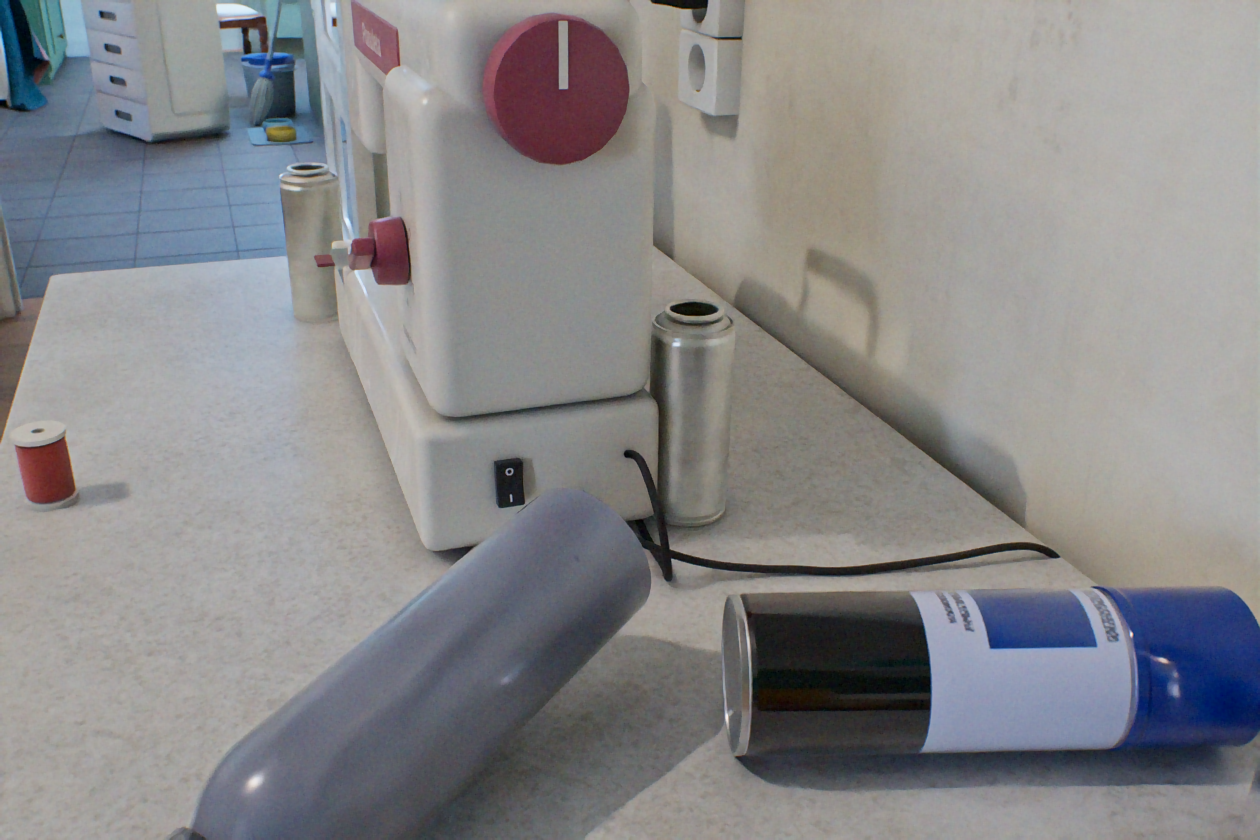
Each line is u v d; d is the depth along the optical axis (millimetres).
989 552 619
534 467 609
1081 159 607
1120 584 619
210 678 526
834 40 825
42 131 5407
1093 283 610
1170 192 553
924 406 775
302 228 917
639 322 597
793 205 914
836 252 860
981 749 467
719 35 955
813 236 890
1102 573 631
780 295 956
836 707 450
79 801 455
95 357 875
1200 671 455
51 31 6798
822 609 465
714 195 1056
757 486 700
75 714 502
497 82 504
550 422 602
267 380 839
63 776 468
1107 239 596
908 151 755
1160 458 580
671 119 1130
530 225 556
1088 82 595
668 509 653
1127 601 471
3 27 5891
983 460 720
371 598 586
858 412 800
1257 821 428
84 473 705
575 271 573
